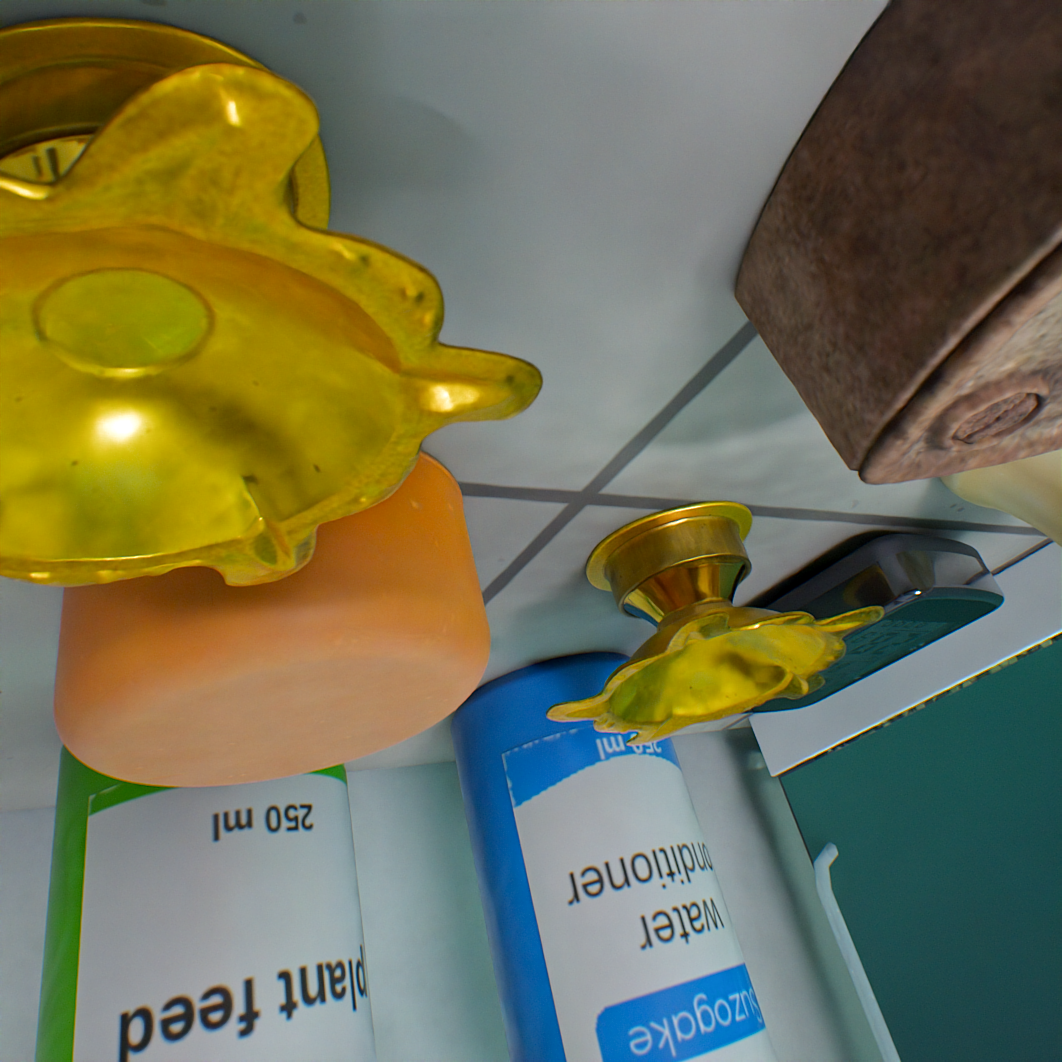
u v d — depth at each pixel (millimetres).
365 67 93
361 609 125
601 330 140
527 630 238
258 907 177
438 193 110
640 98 106
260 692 129
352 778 320
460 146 105
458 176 108
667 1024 205
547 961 217
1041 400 108
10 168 79
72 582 97
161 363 91
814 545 241
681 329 145
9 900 250
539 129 106
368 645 127
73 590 135
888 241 104
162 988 165
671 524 201
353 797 316
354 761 295
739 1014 214
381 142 101
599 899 221
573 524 193
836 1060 344
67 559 94
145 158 55
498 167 109
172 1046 159
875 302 107
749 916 365
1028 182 88
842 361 114
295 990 172
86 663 123
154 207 60
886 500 228
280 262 67
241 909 175
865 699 343
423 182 108
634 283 133
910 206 101
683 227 126
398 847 313
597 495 185
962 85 95
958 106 95
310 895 185
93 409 92
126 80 83
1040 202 87
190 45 85
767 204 125
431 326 76
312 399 94
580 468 174
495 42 95
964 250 95
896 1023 314
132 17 83
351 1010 180
